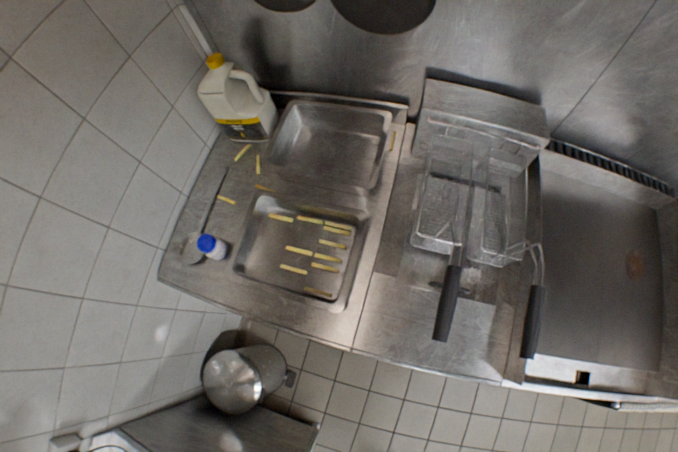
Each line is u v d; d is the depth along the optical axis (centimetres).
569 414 112.3
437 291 64.0
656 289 52.9
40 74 32.1
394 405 132.3
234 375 105.4
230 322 136.0
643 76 35.1
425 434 124.4
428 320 62.6
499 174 71.4
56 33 31.6
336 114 76.6
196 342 108.0
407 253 68.1
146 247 73.1
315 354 146.9
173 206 81.0
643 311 52.1
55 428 43.5
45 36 29.9
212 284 72.9
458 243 53.6
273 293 63.3
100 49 42.1
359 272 68.7
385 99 76.9
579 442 104.8
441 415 126.7
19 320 36.9
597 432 103.9
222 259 74.8
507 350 57.2
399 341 62.1
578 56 40.6
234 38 66.2
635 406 59.2
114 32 43.4
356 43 60.2
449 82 63.0
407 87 69.7
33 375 39.5
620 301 54.7
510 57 49.1
